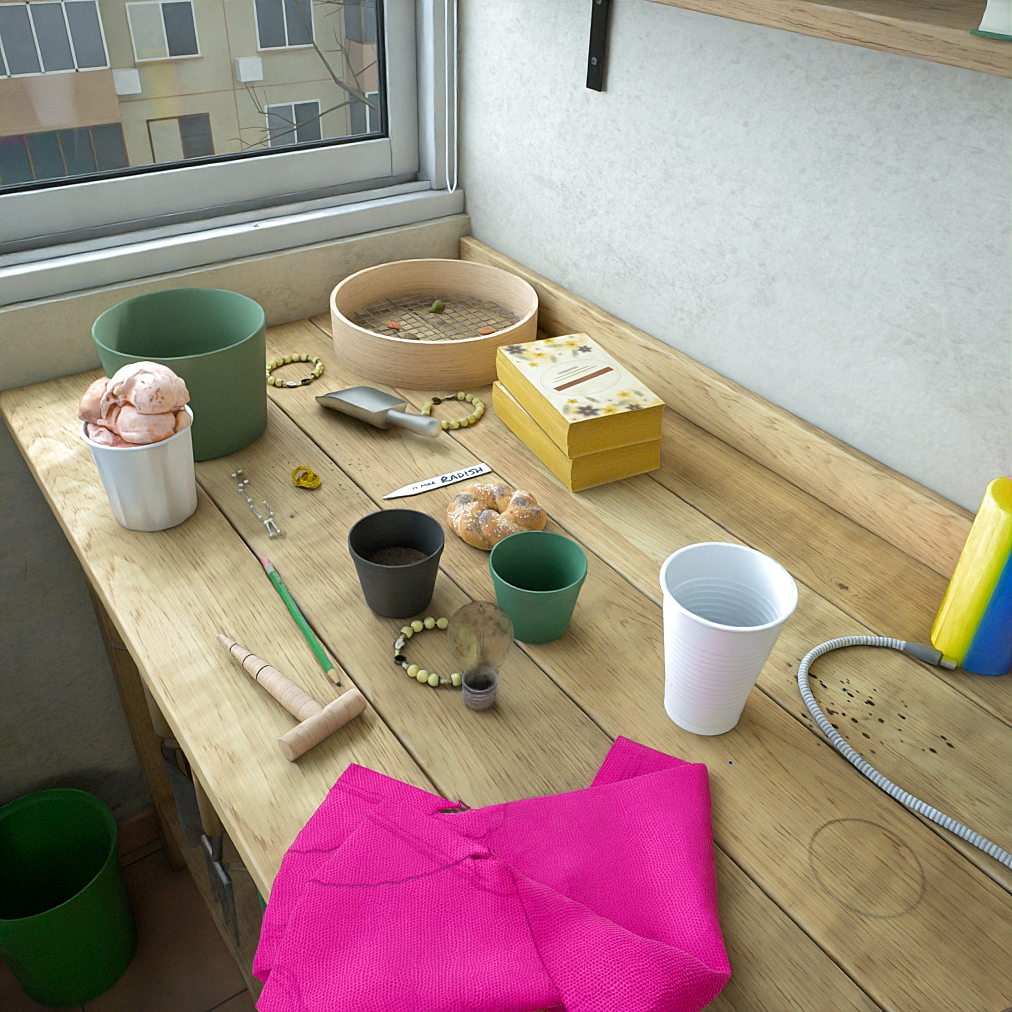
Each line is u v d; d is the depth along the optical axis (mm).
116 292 1124
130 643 779
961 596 758
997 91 722
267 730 705
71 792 1374
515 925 580
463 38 1246
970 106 742
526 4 1125
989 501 716
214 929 1479
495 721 719
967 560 747
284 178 1251
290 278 1248
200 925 1484
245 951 1272
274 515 920
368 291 1280
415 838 628
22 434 1024
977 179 756
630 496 965
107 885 1304
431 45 1241
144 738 1372
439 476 980
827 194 872
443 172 1340
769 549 901
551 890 584
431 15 1220
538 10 1111
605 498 961
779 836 644
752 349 1007
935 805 669
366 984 541
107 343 989
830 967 571
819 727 724
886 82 792
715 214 989
